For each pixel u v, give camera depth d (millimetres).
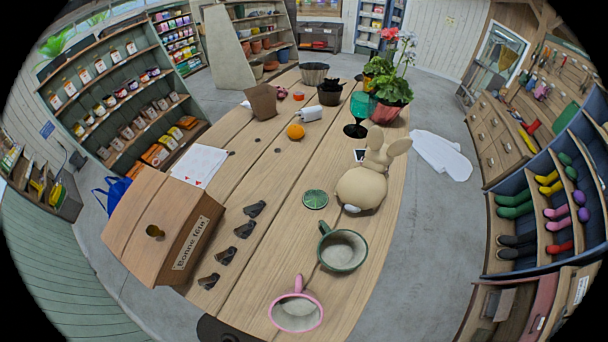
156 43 791
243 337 614
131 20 925
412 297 779
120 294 631
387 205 404
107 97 663
